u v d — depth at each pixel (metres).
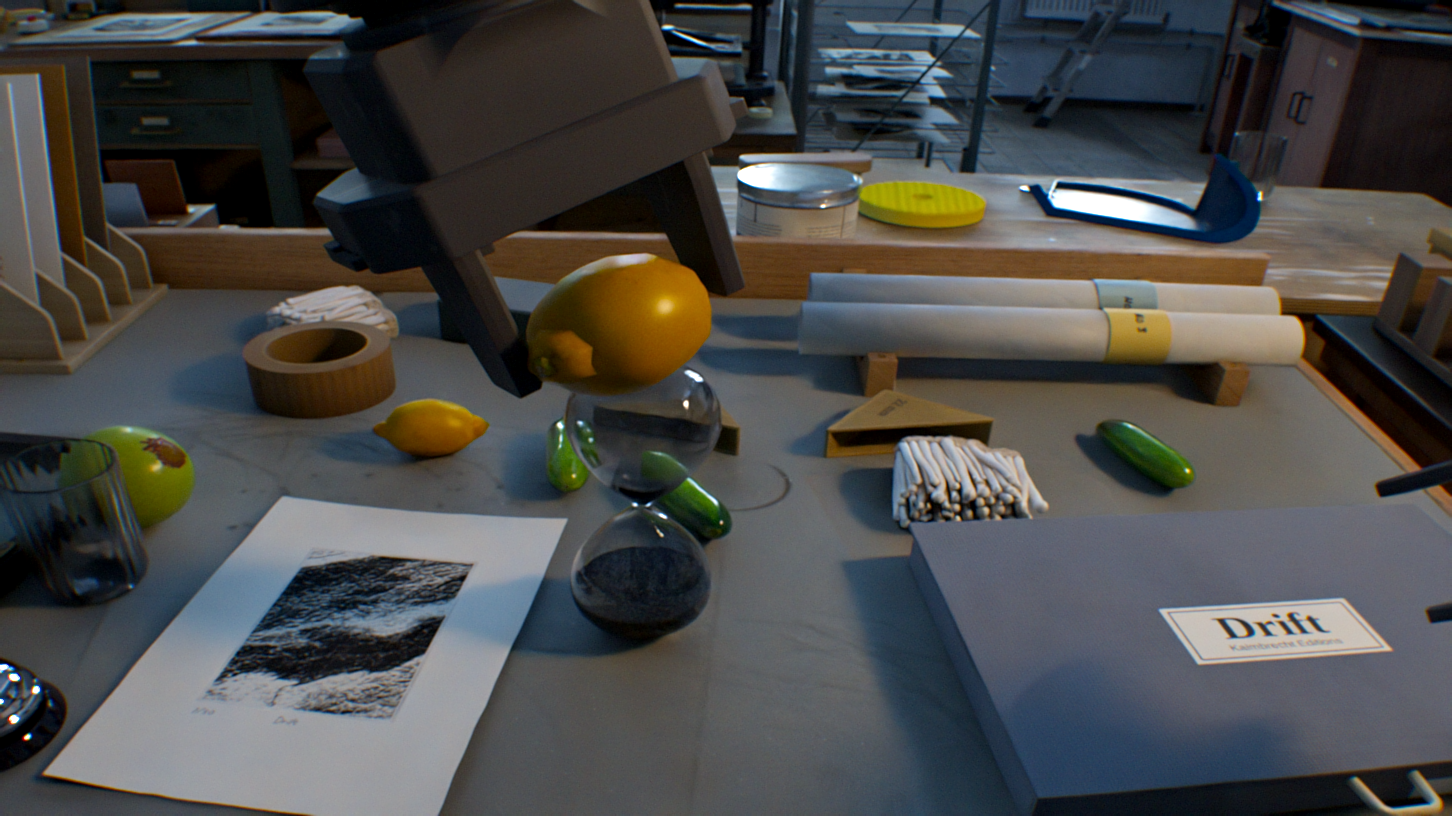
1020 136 5.421
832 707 0.590
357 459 0.818
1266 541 0.679
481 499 0.772
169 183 1.591
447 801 0.524
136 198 1.475
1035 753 0.513
